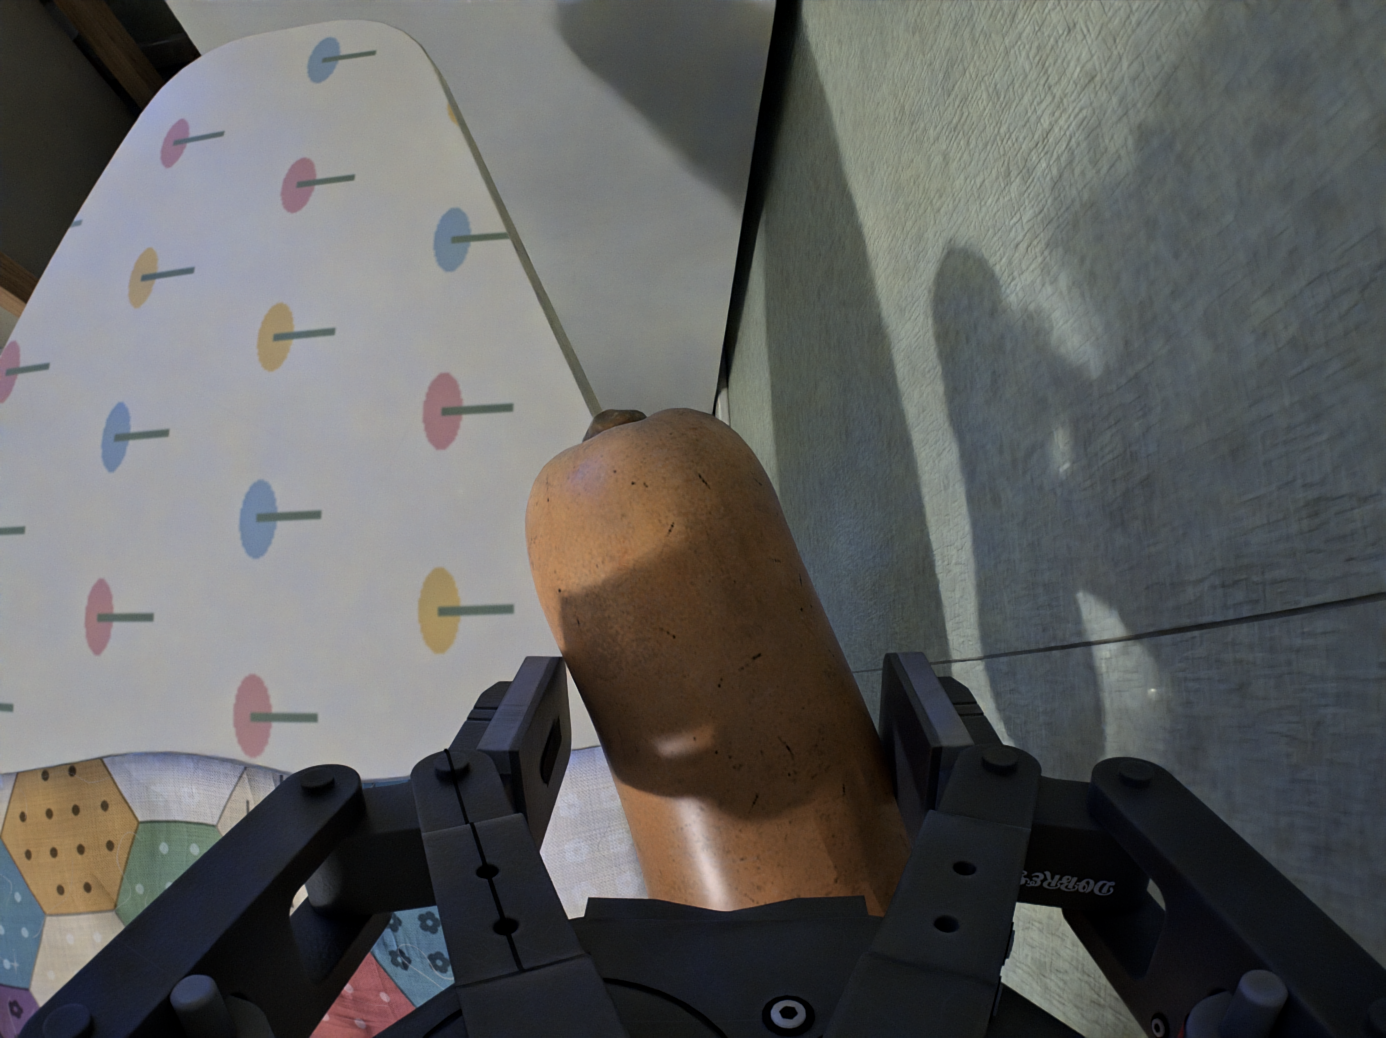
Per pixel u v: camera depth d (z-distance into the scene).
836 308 0.423
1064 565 0.188
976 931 0.067
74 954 0.188
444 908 0.072
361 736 0.209
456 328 0.236
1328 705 0.099
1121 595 0.162
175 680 0.210
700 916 0.081
